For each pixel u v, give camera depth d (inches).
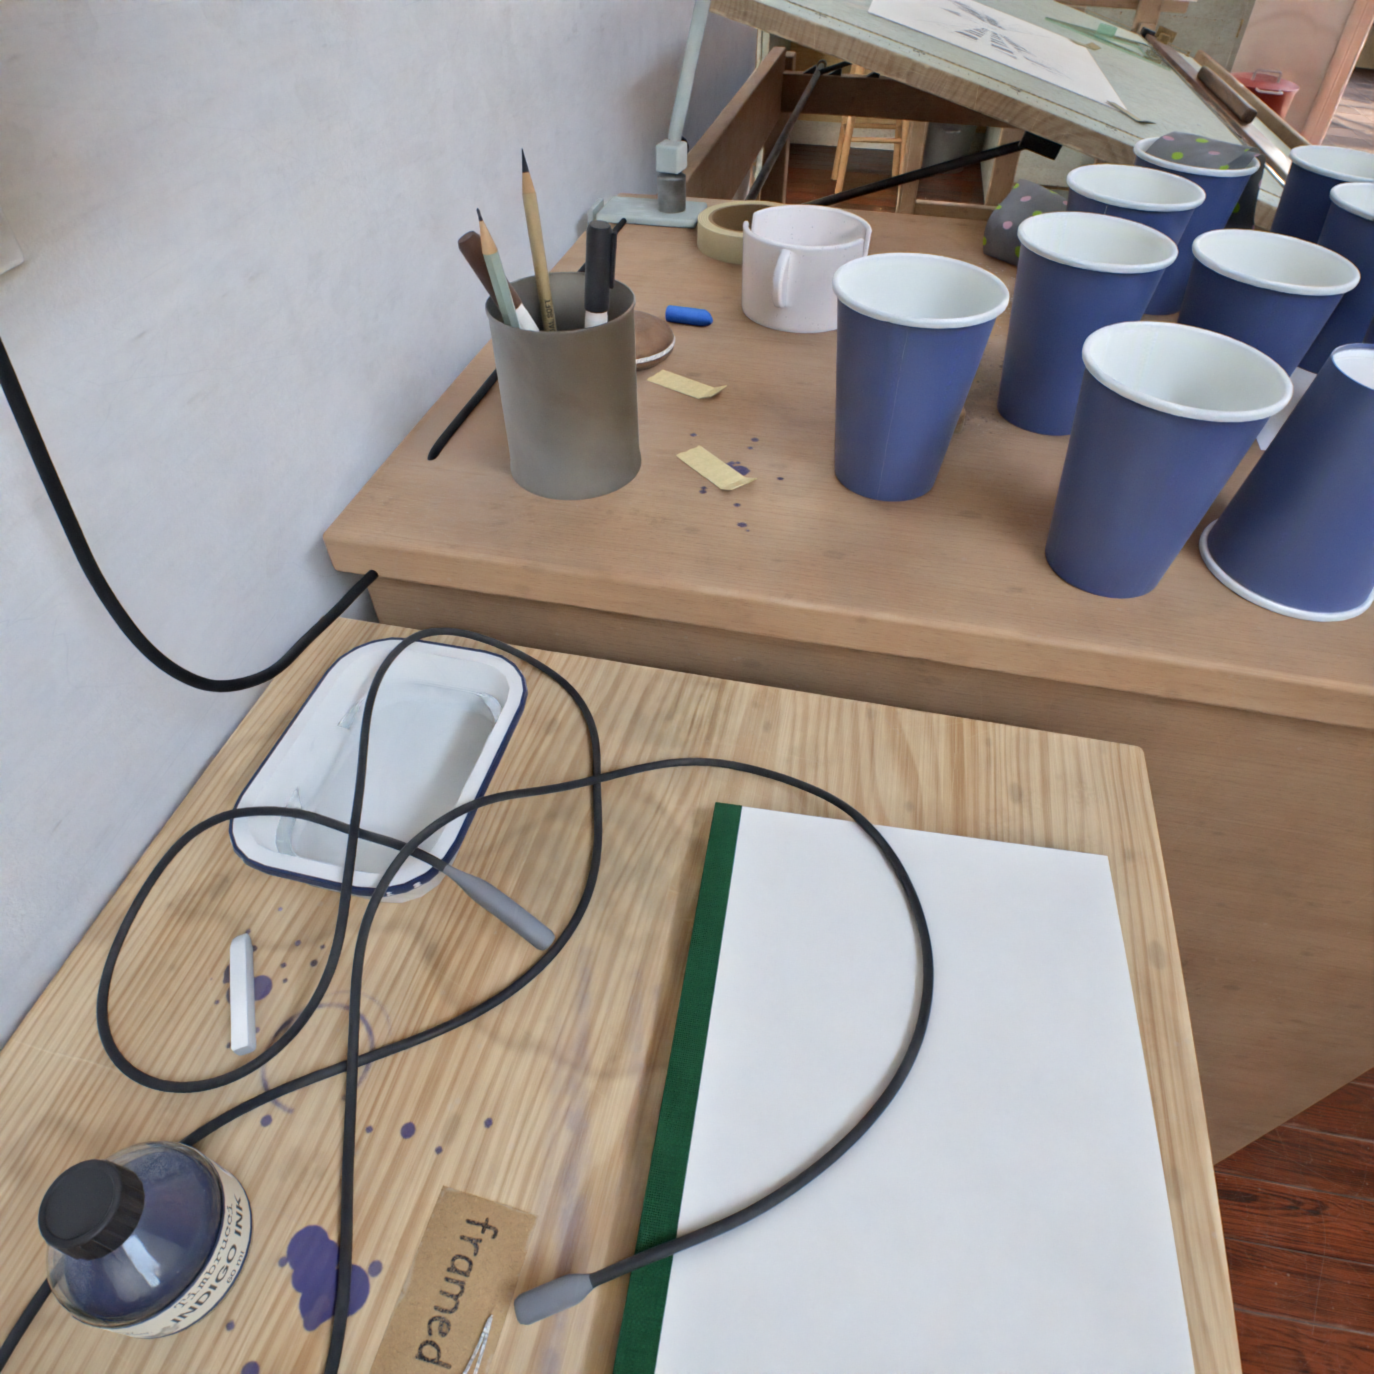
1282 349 18.48
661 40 40.76
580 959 13.53
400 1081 12.22
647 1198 10.75
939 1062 11.92
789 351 24.72
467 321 26.09
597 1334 10.12
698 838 15.10
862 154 142.67
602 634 19.62
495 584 18.58
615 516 19.09
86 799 14.73
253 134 15.93
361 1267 10.59
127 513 14.64
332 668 16.11
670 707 17.25
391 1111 11.93
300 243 17.88
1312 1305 32.54
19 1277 10.39
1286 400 13.84
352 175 19.20
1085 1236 10.38
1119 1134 11.21
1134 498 15.26
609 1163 11.47
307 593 20.33
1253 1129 30.49
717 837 14.54
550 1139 11.68
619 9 34.31
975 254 30.18
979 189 129.76
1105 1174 10.87
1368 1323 32.01
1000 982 12.73
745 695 17.46
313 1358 9.91
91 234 12.93
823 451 20.94
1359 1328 31.91
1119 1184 10.78
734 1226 10.41
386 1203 11.11
